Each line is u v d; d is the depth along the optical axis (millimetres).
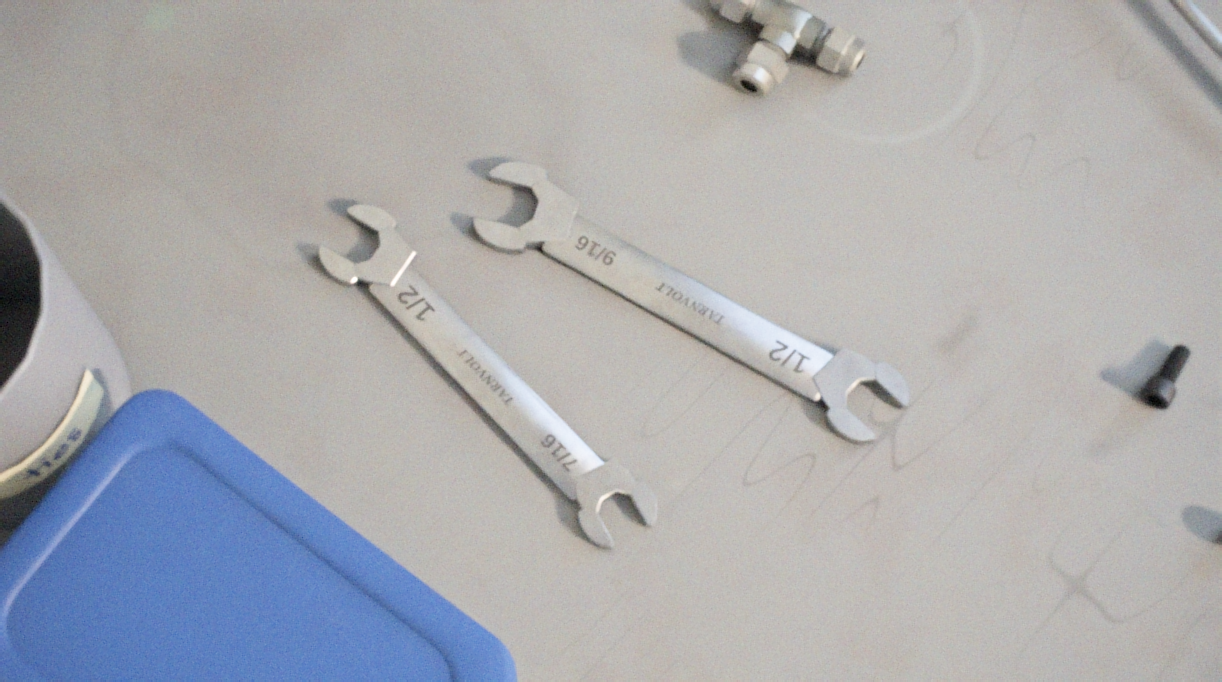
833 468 559
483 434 563
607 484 553
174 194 591
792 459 560
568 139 597
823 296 578
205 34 611
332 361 571
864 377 564
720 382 569
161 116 601
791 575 548
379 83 604
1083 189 591
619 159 595
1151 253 583
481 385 564
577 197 590
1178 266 582
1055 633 541
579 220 582
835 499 556
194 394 568
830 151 595
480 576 548
